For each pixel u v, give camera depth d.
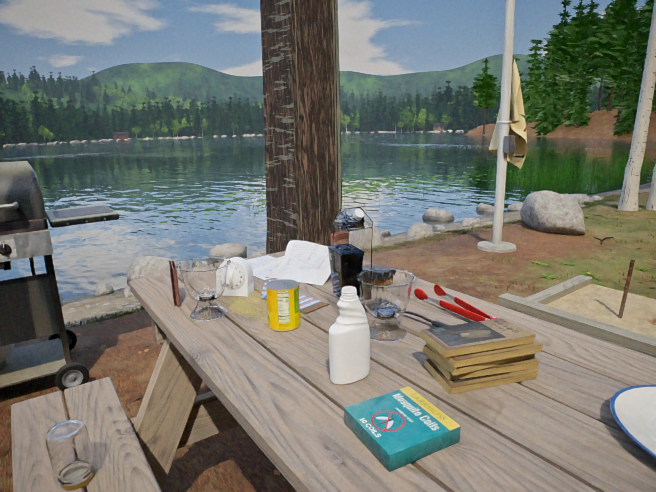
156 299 1.249
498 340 0.771
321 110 2.716
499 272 3.763
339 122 2.783
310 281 1.359
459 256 4.266
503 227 5.502
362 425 0.647
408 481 0.576
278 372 0.855
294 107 2.641
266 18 2.676
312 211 2.839
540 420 0.688
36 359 2.203
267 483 1.538
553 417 0.694
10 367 2.123
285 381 0.823
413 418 0.659
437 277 3.677
